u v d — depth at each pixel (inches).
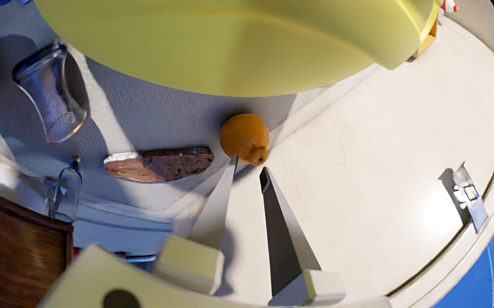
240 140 7.97
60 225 4.96
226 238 12.54
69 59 3.58
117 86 5.64
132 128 7.53
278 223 3.02
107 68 4.85
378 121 9.00
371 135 9.09
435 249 3.92
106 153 7.87
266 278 9.55
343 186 9.25
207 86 2.03
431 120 6.26
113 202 11.47
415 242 5.11
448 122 5.18
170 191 12.95
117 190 10.52
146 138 8.36
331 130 10.99
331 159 10.32
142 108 6.99
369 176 8.43
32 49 1.99
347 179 9.24
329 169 10.18
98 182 9.16
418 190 6.06
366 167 8.72
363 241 7.25
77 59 3.81
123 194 11.12
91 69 4.48
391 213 6.80
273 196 3.91
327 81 2.15
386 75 9.26
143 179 9.97
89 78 4.69
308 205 10.13
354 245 7.48
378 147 8.57
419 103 7.08
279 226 2.92
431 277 3.06
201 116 8.69
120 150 8.17
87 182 8.69
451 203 4.08
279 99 9.56
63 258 4.39
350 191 8.87
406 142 7.36
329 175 10.04
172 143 9.35
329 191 9.67
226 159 12.27
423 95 6.89
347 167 9.49
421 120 6.83
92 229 13.61
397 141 7.80
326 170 10.27
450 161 4.75
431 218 4.88
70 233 5.31
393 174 7.46
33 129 4.20
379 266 5.99
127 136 7.74
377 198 7.67
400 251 5.54
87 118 5.89
